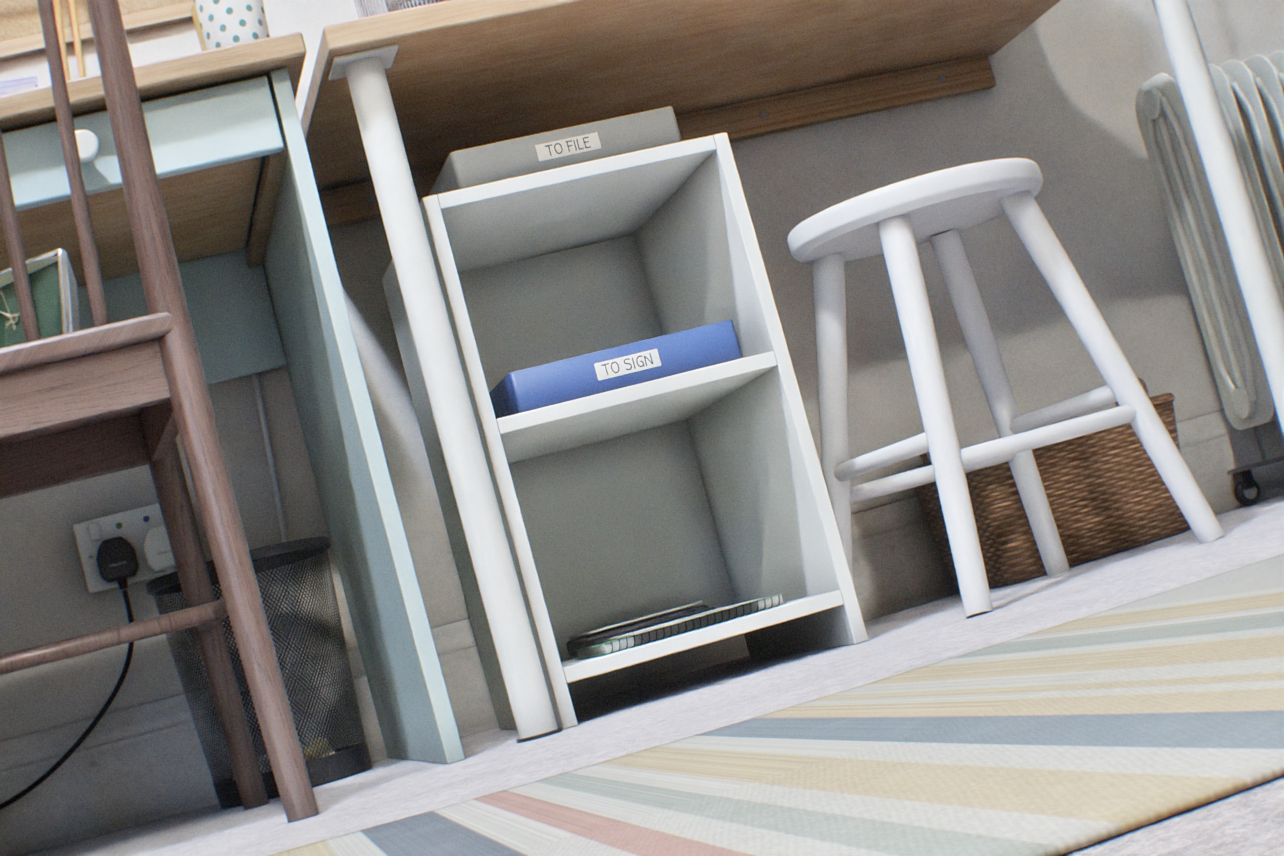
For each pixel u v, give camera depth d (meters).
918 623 2.188
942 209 2.161
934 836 0.643
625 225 2.458
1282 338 2.257
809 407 2.709
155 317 1.750
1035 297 2.813
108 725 2.425
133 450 2.118
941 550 2.651
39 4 1.734
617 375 2.120
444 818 1.262
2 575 2.432
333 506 2.373
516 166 2.129
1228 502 2.817
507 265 2.493
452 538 2.402
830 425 2.268
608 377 2.117
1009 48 2.864
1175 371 2.848
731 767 1.084
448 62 2.169
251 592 1.719
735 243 2.182
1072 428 2.104
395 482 2.565
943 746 0.896
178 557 2.116
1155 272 2.864
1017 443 2.076
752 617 2.097
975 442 2.758
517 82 2.326
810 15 2.381
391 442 2.571
